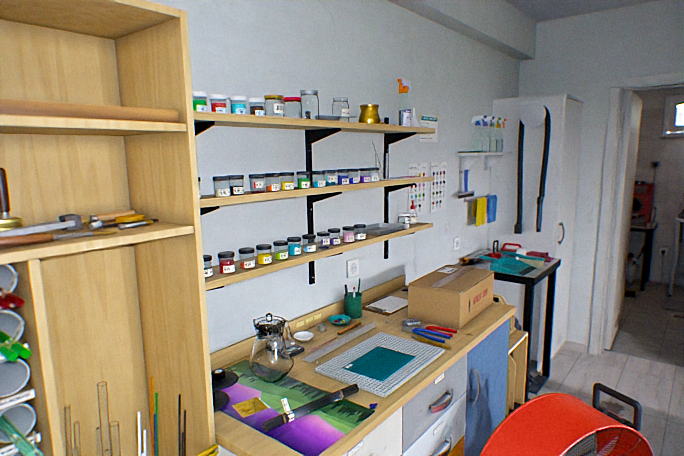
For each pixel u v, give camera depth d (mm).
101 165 1226
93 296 1241
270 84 1691
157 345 1311
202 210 1396
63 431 1213
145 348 1359
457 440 1830
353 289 2025
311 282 1953
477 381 1855
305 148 1863
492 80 3329
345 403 1354
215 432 1224
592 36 3405
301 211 1884
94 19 1038
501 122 3252
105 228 1091
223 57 1521
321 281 2026
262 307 1764
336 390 1431
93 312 1245
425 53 2547
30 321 882
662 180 5510
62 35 1125
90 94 1188
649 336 4054
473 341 1798
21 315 912
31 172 1101
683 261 5494
